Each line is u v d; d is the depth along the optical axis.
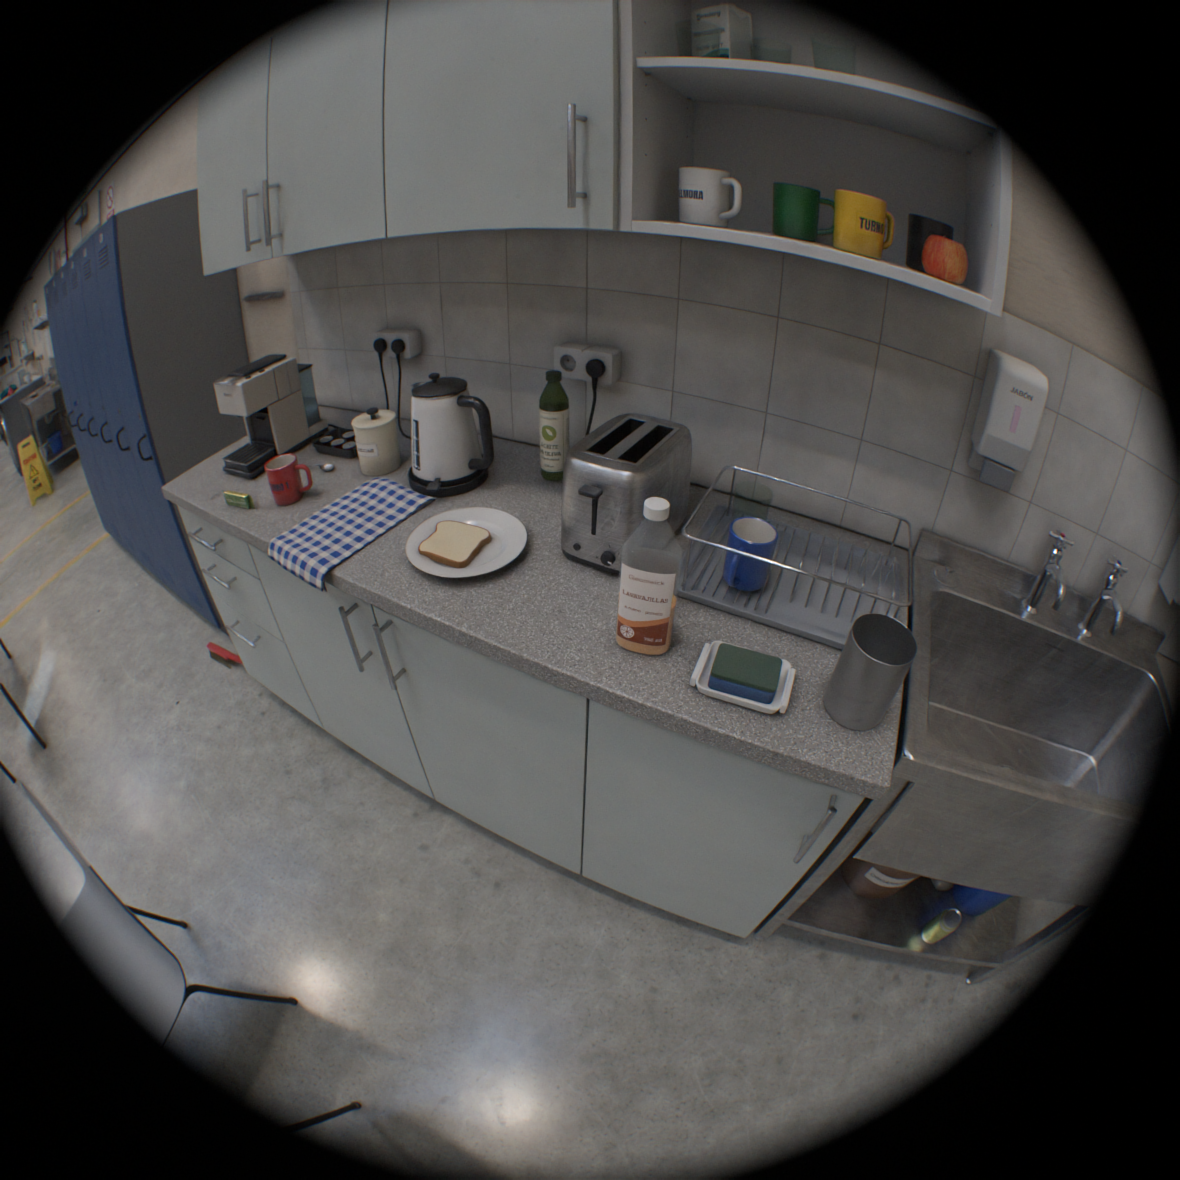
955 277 0.555
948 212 0.629
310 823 1.477
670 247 0.951
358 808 1.539
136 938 0.703
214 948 1.073
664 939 1.234
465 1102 0.842
